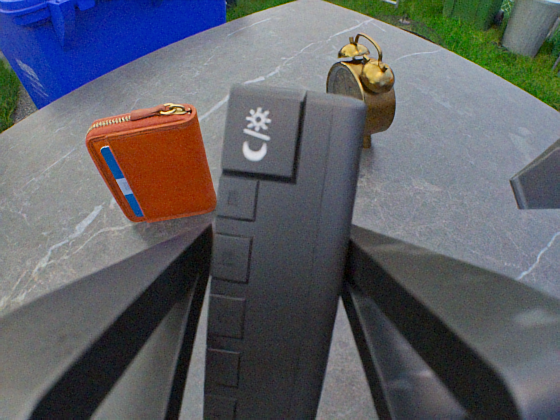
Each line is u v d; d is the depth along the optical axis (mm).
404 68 568
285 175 71
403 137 444
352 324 78
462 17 2840
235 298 75
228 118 70
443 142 441
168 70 557
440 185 391
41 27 556
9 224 349
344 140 70
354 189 72
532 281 308
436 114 482
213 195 352
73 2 500
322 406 245
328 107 69
